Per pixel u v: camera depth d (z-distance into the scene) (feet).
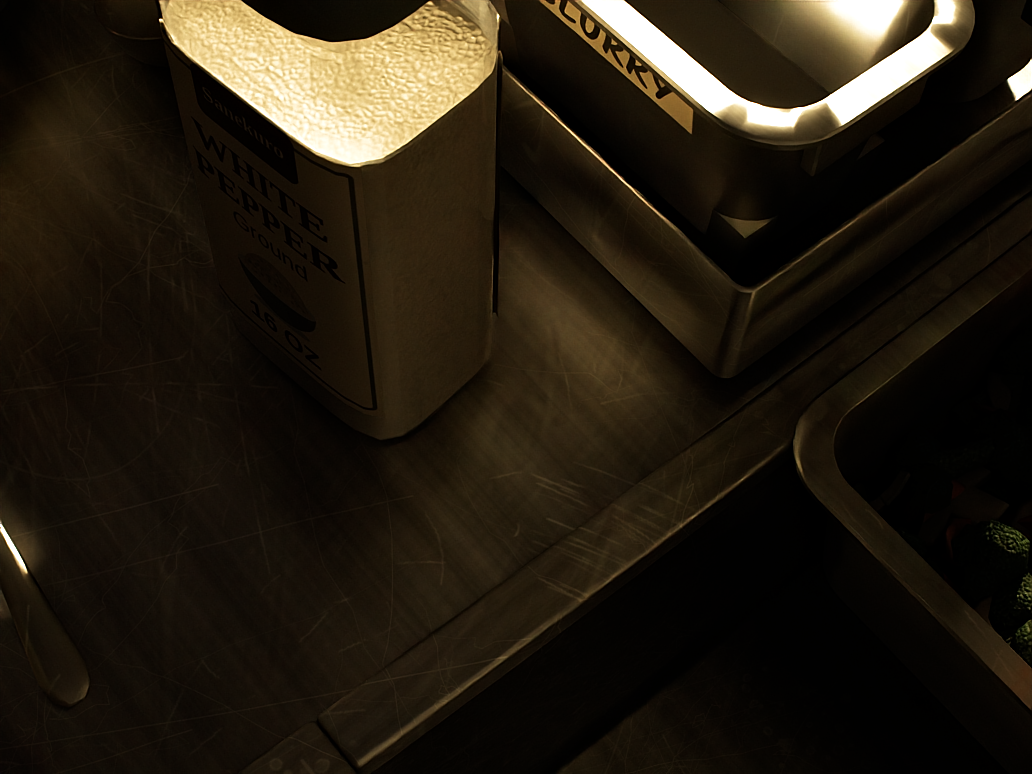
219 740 1.606
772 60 1.881
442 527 1.733
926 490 1.906
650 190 1.870
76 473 1.758
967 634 1.654
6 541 1.675
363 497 1.749
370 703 1.619
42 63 2.066
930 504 1.908
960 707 1.871
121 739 1.603
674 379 1.832
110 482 1.753
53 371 1.824
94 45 2.083
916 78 1.573
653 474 1.759
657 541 1.718
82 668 1.629
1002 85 2.013
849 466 1.911
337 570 1.705
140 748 1.599
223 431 1.788
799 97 1.852
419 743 1.727
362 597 1.689
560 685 1.941
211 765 1.592
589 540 1.717
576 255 1.918
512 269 1.906
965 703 1.850
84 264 1.901
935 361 1.875
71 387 1.814
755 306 1.662
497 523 1.736
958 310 1.863
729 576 2.114
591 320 1.871
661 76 1.568
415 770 1.794
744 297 1.639
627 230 1.753
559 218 1.875
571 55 1.802
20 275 1.892
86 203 1.948
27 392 1.810
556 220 1.944
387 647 1.661
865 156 1.813
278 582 1.696
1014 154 1.889
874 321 1.866
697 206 1.785
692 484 1.753
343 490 1.753
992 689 1.754
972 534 1.843
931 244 1.937
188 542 1.718
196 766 1.591
